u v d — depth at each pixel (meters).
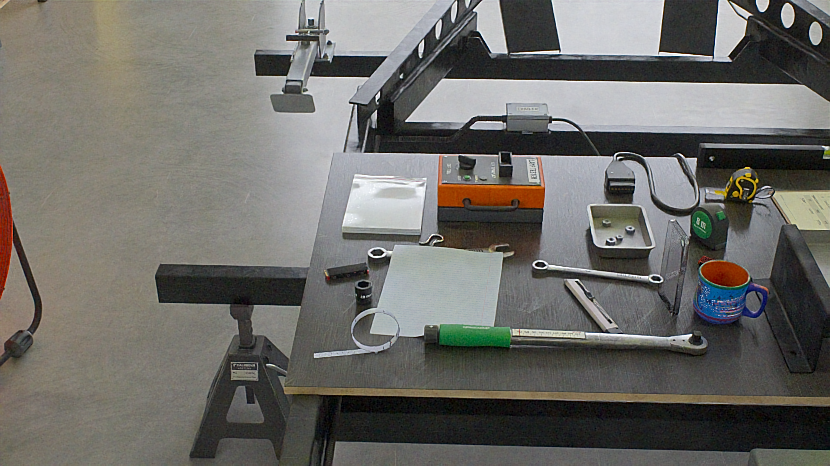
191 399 2.539
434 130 2.786
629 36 4.583
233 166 3.555
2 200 2.587
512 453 2.383
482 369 1.738
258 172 3.519
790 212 2.173
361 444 2.407
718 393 1.687
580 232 2.112
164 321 2.807
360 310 1.881
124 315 2.830
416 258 2.016
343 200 2.222
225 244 3.135
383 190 2.229
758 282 1.952
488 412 1.857
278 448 2.355
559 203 2.212
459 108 3.950
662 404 1.876
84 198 3.368
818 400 1.683
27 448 2.394
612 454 2.380
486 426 1.864
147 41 4.525
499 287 1.944
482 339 1.771
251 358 2.322
